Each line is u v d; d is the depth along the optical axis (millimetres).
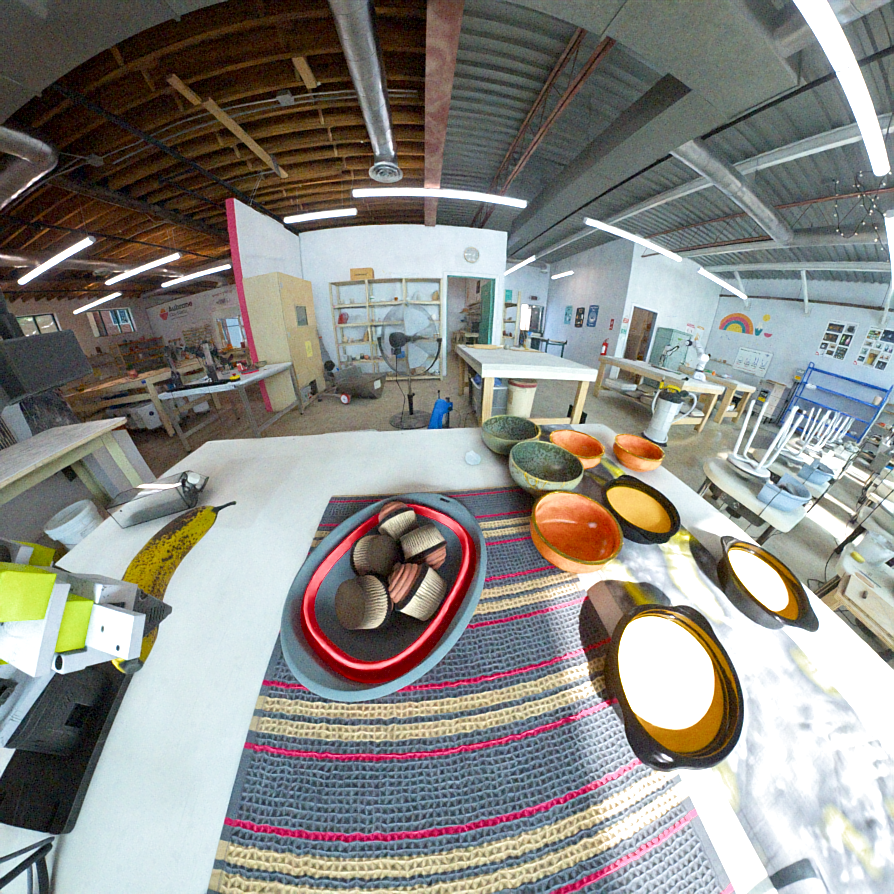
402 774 103
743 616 184
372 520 337
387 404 3176
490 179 2762
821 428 1496
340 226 3680
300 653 159
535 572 298
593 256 5192
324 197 2518
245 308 2177
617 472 521
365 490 448
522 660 196
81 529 448
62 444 359
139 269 2003
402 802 84
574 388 4433
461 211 3988
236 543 293
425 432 690
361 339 4206
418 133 1539
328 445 602
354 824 65
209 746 81
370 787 91
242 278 1992
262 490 416
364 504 409
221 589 221
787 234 1160
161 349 5068
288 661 150
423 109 1268
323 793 80
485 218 3477
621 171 1352
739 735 71
